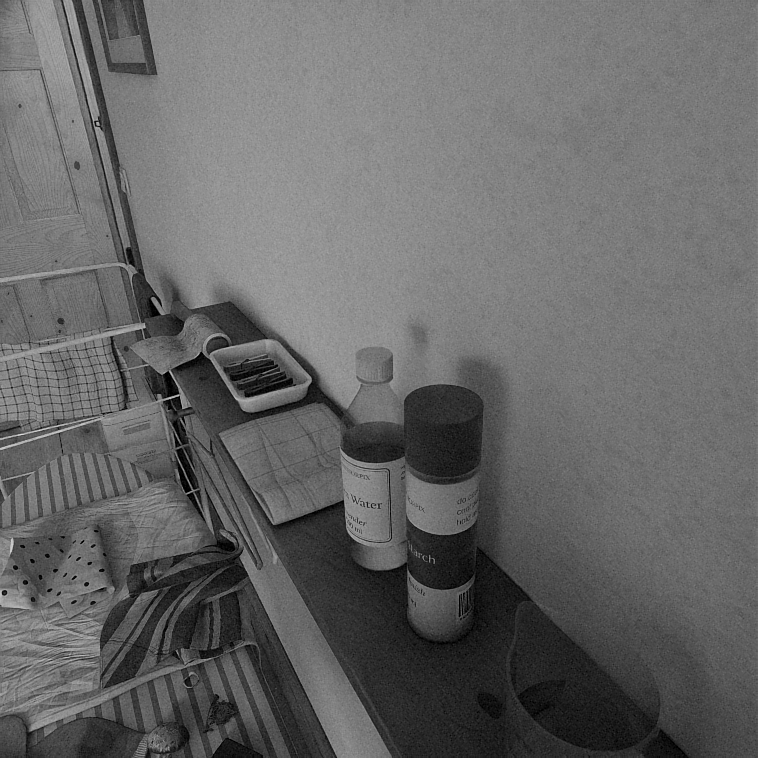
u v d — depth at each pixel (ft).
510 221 1.460
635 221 1.157
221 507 6.910
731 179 0.984
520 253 1.457
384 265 2.069
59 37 8.658
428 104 1.630
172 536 3.607
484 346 1.680
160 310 5.063
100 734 2.579
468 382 1.796
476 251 1.605
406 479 1.502
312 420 2.618
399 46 1.680
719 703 1.280
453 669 1.594
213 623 3.023
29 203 9.182
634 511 1.346
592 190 1.226
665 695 1.412
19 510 3.895
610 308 1.260
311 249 2.608
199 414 2.810
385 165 1.900
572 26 1.175
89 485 4.093
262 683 2.763
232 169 3.309
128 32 4.636
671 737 1.431
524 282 1.470
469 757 1.400
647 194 1.121
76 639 3.003
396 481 1.739
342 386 2.694
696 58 0.986
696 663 1.306
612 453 1.359
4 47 8.386
